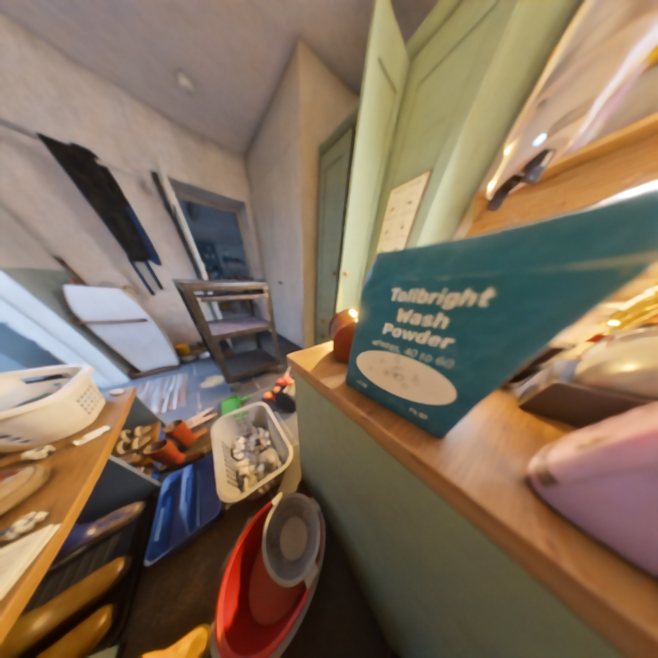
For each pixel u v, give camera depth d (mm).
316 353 481
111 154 1770
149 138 1829
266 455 1086
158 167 1646
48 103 1609
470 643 266
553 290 129
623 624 139
